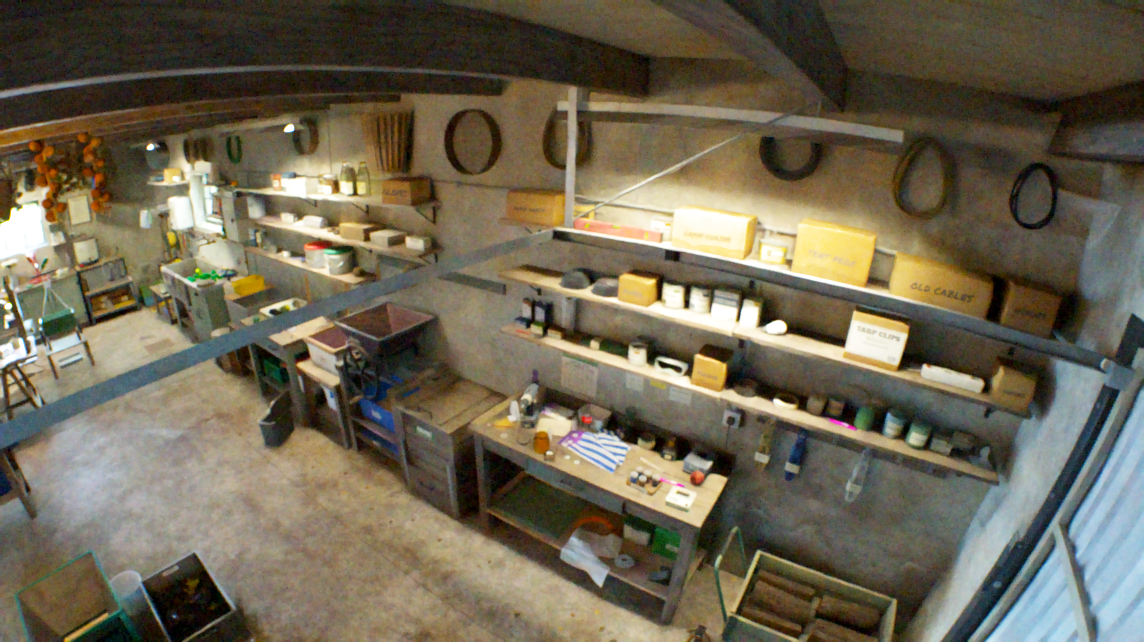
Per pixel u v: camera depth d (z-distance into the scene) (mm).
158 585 2254
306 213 4063
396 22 1037
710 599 2665
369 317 3523
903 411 1990
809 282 1531
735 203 2130
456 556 2927
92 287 5823
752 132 1476
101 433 3648
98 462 3290
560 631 2474
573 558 2750
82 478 3083
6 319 3224
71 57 527
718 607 2610
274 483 3378
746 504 2616
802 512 2437
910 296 1636
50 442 3407
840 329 2050
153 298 6659
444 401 3211
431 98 2866
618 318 2681
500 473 3503
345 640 2305
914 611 2215
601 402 2939
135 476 3221
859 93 1680
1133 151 713
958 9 700
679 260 1763
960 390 1644
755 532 2641
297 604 2467
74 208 5611
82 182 2227
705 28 570
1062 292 1458
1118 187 1122
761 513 2581
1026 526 1359
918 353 1881
